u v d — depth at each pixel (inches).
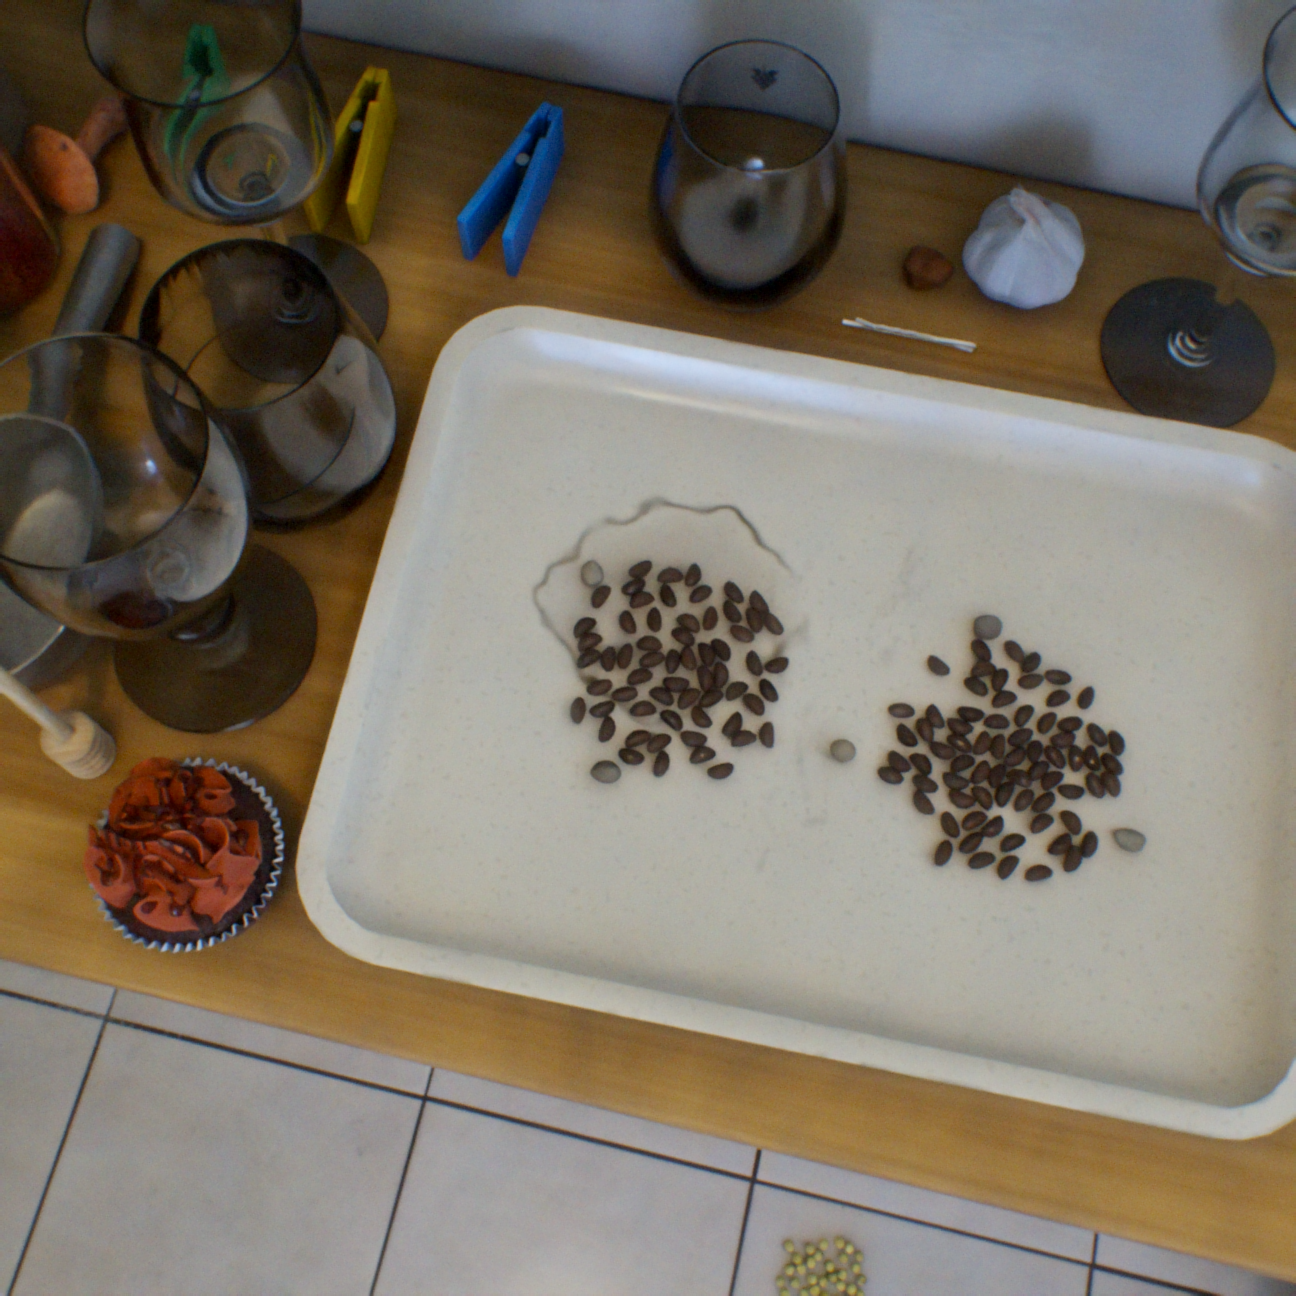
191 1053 53.14
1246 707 22.33
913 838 21.55
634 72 25.92
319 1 26.12
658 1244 51.16
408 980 20.85
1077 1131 20.27
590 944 20.94
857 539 23.21
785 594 22.86
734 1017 19.89
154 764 19.91
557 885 21.23
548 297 24.81
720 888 21.25
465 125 26.02
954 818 21.48
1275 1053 20.15
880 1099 20.38
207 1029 53.43
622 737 22.02
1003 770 21.72
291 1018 20.64
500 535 23.14
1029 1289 50.82
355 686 21.44
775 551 23.11
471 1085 52.89
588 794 21.71
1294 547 22.93
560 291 24.85
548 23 25.30
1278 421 24.19
